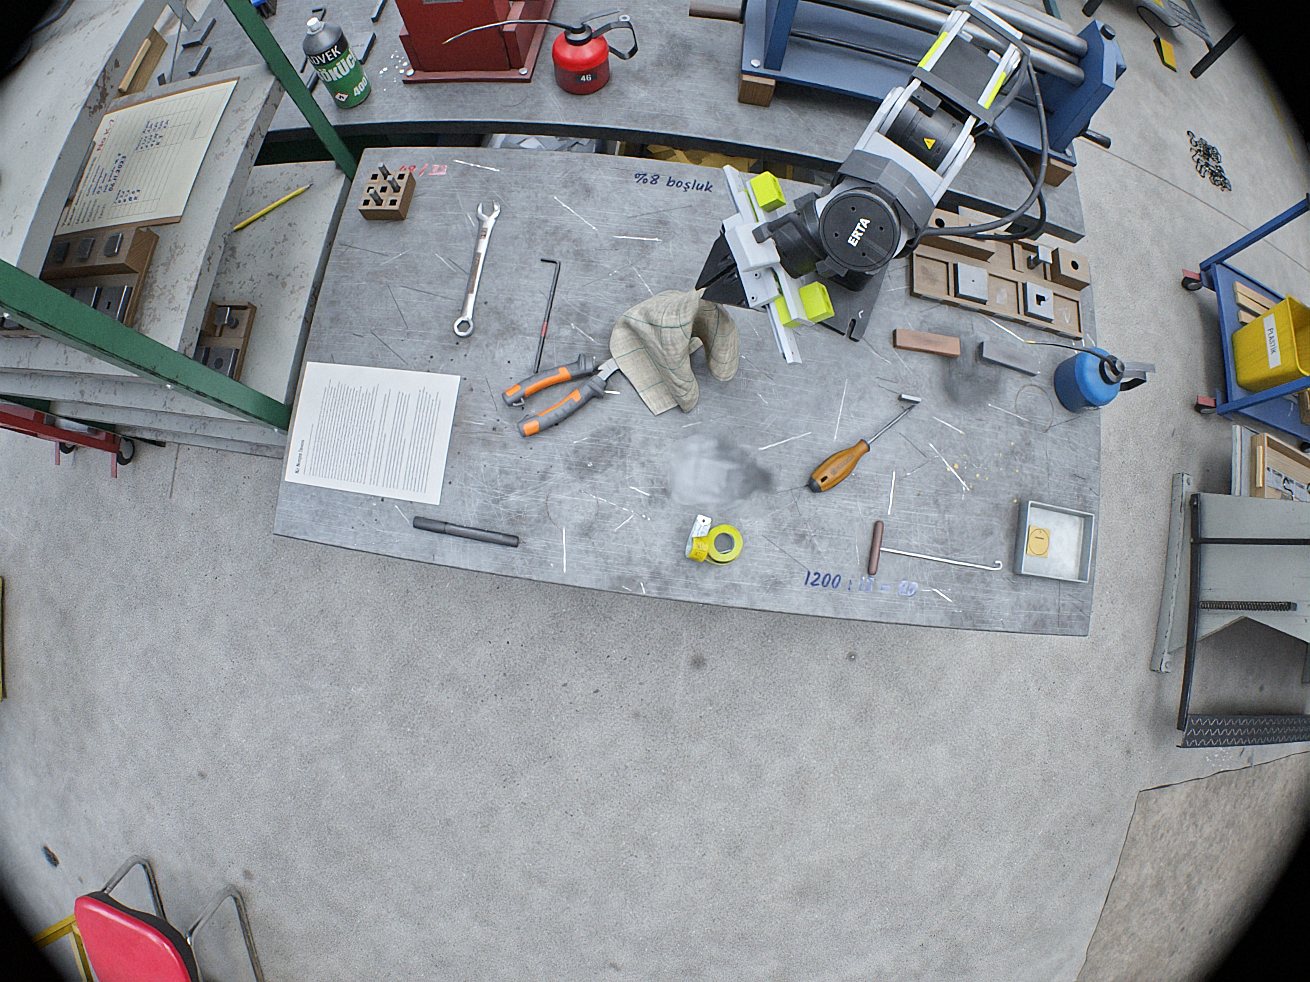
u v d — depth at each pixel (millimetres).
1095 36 652
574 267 894
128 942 1116
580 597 1687
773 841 1614
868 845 1609
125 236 593
